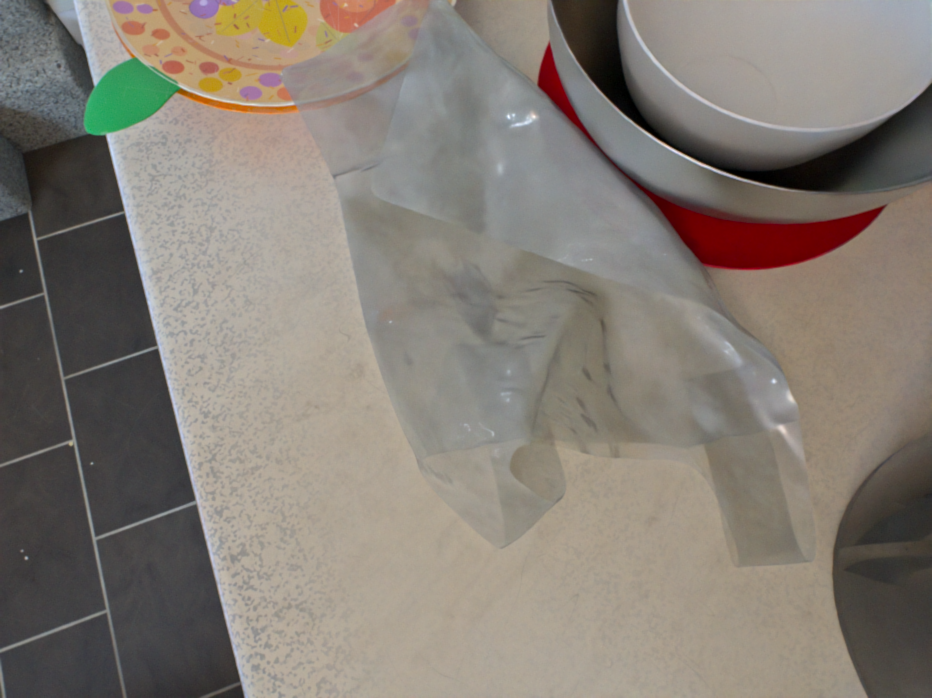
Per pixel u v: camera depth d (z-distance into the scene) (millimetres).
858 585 349
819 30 473
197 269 460
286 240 467
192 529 1284
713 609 393
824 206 354
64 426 1346
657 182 384
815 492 414
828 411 430
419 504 411
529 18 527
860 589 347
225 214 473
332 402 431
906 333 446
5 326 1412
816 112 466
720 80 492
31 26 1387
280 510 410
